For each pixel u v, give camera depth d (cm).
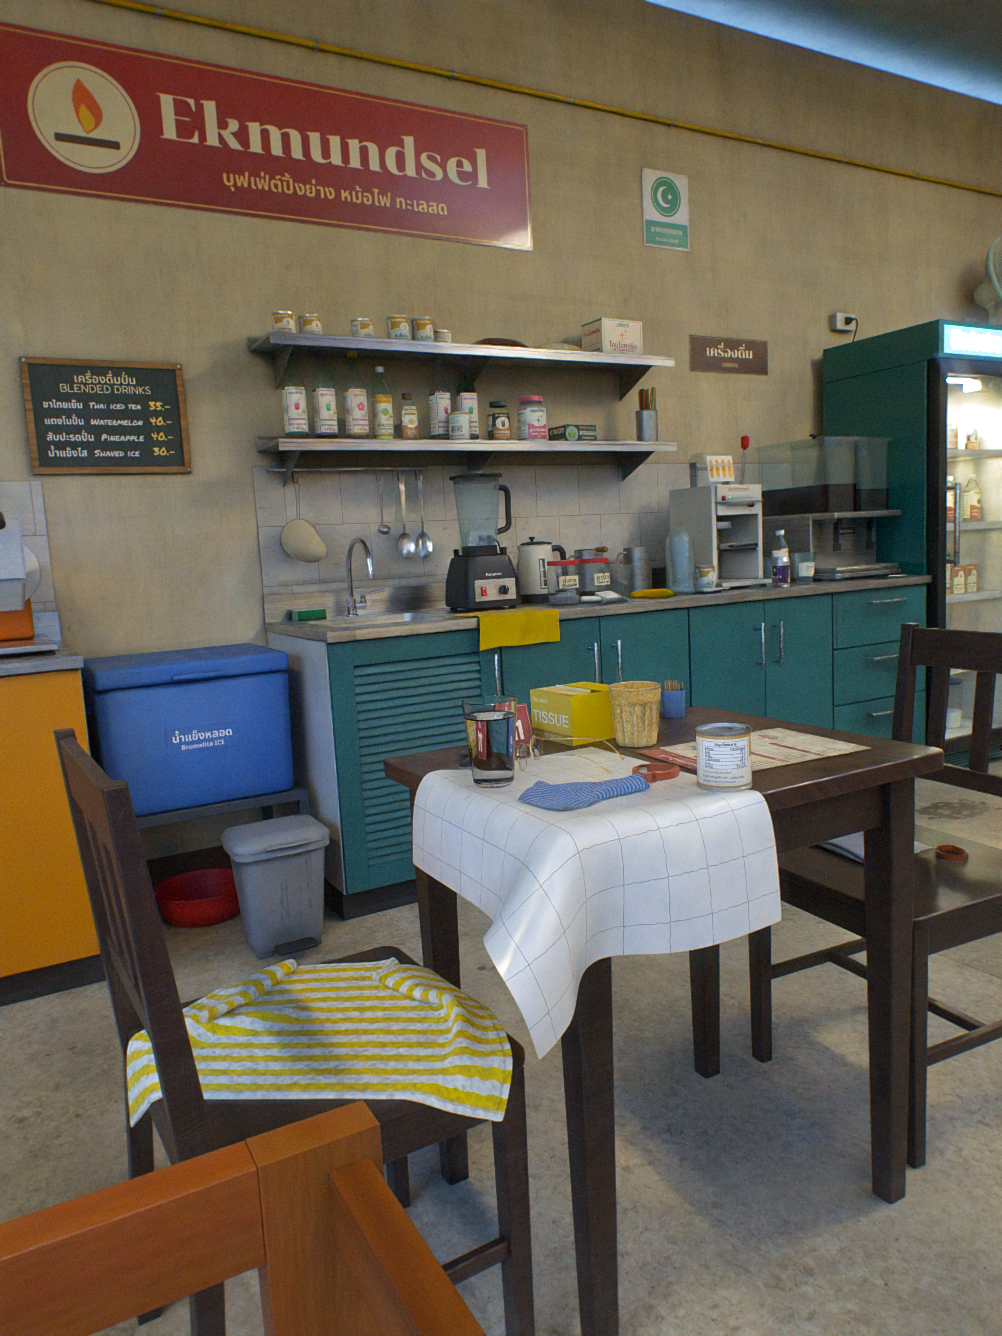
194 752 267.2
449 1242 149.4
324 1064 119.0
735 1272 140.2
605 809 119.3
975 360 389.0
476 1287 140.0
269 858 253.8
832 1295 135.1
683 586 356.6
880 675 381.3
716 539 389.0
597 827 112.0
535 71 350.6
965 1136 168.4
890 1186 152.1
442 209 337.1
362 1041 124.1
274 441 294.3
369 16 318.4
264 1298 33.4
